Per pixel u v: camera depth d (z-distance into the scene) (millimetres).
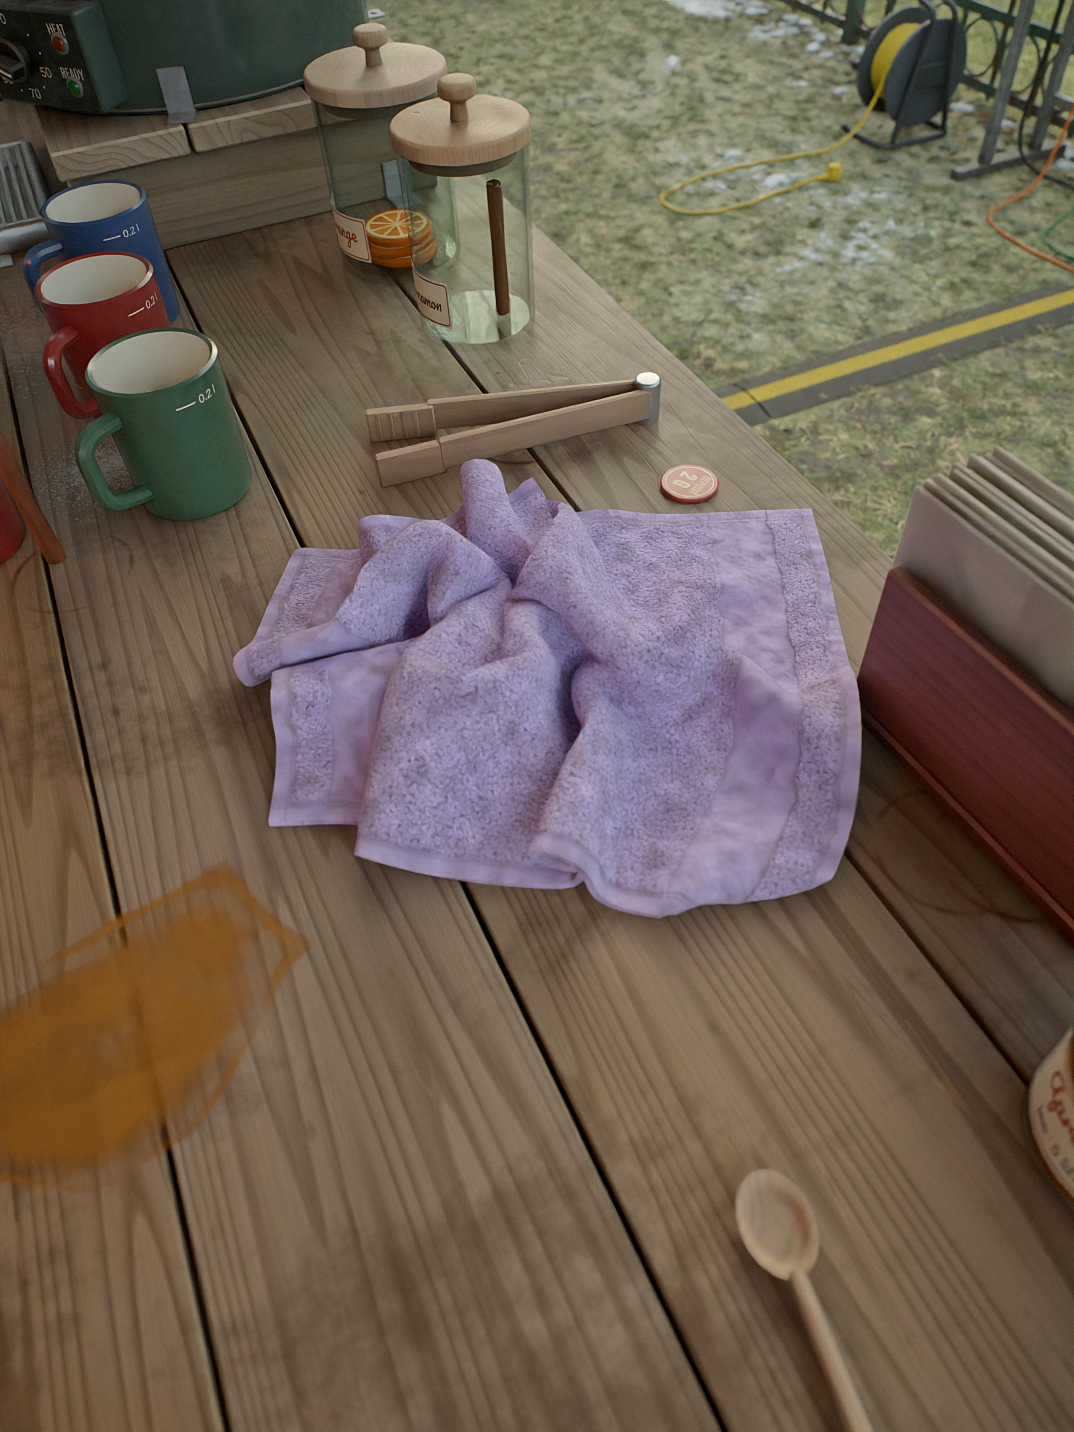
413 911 454
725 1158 380
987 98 3312
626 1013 419
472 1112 395
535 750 482
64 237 732
